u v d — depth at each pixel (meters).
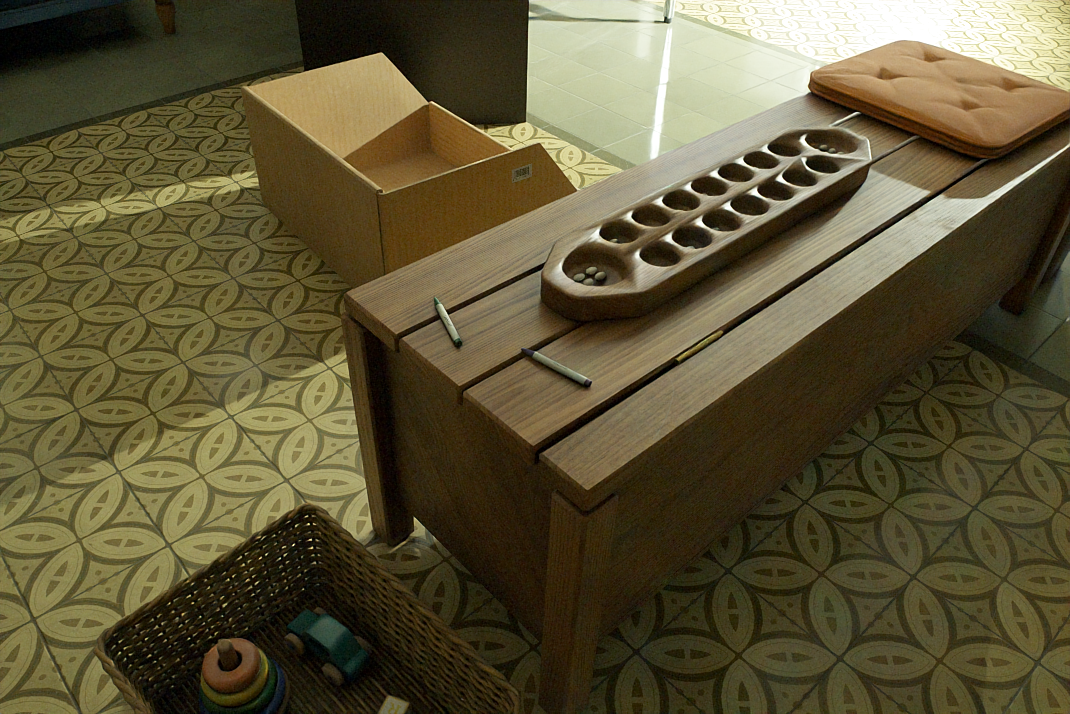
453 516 1.097
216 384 1.548
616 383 0.899
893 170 1.300
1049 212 1.603
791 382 1.064
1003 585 1.246
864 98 1.439
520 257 1.081
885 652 1.157
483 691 0.983
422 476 1.119
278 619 1.167
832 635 1.177
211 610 1.084
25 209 2.014
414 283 1.031
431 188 1.569
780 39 3.066
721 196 1.145
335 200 1.668
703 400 0.882
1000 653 1.158
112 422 1.464
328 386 1.551
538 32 3.044
